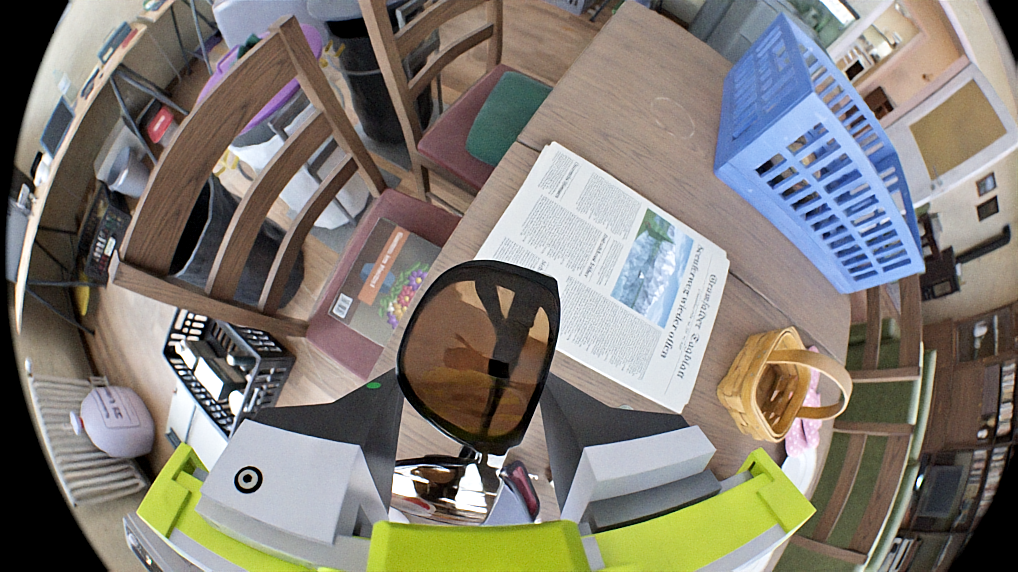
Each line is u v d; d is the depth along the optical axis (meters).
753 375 0.304
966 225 0.900
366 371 0.539
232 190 0.989
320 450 0.054
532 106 0.696
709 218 0.435
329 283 0.601
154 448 0.523
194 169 0.222
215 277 0.289
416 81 0.576
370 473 0.063
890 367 0.746
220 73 0.418
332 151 0.671
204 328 0.784
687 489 0.063
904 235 0.262
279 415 0.062
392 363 0.304
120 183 0.613
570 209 0.379
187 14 0.777
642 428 0.079
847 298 0.479
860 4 0.791
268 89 0.280
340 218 0.972
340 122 0.429
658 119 0.475
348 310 0.501
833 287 0.473
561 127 0.428
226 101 0.227
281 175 0.377
